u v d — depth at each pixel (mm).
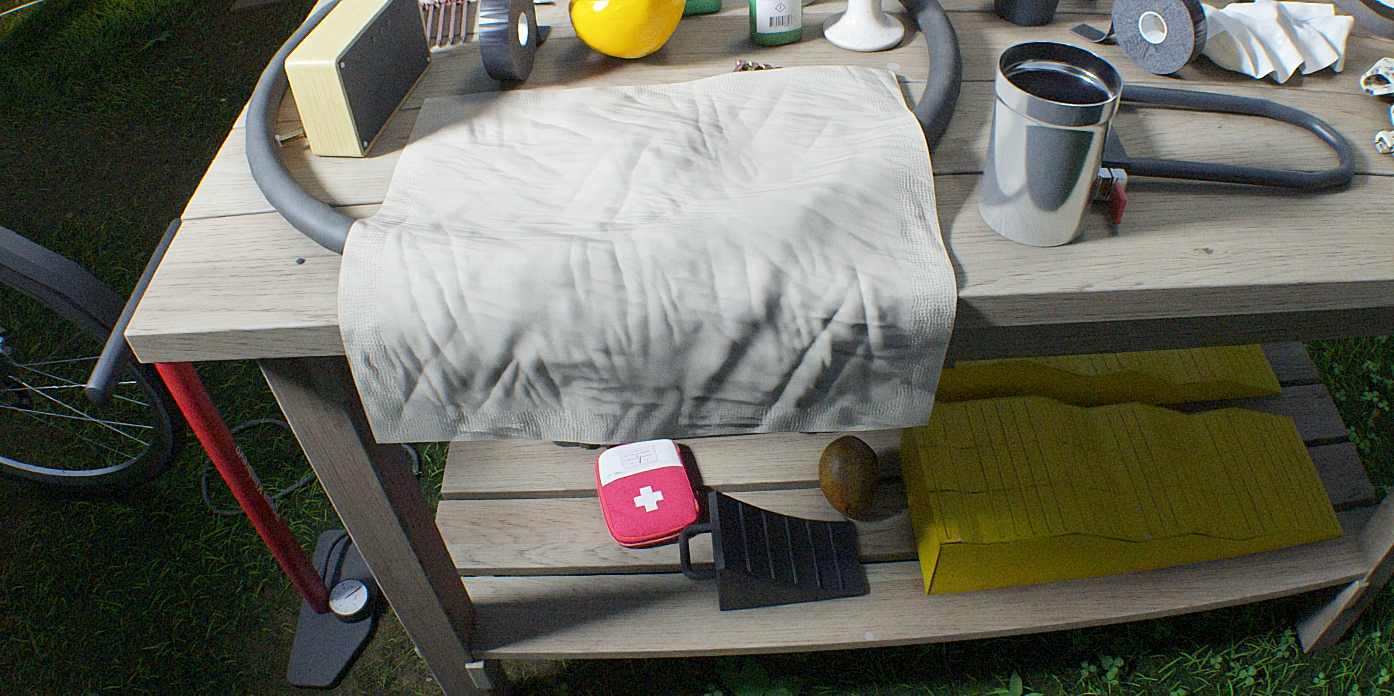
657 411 648
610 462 1173
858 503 1100
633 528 1105
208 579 1337
